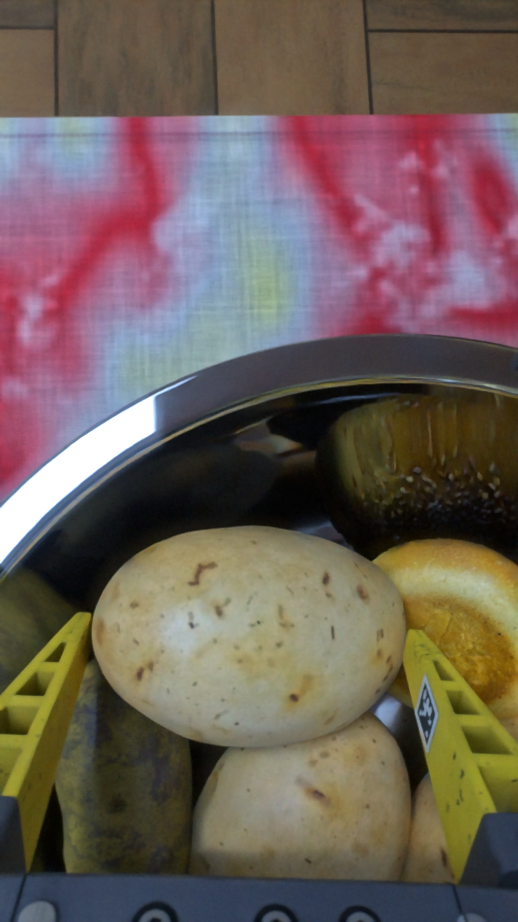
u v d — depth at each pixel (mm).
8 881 109
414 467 228
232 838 202
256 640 170
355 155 299
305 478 231
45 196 287
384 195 297
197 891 109
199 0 1306
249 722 173
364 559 213
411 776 266
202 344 284
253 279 289
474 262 296
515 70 1332
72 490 165
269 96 1291
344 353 173
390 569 229
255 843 198
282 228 293
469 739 163
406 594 226
